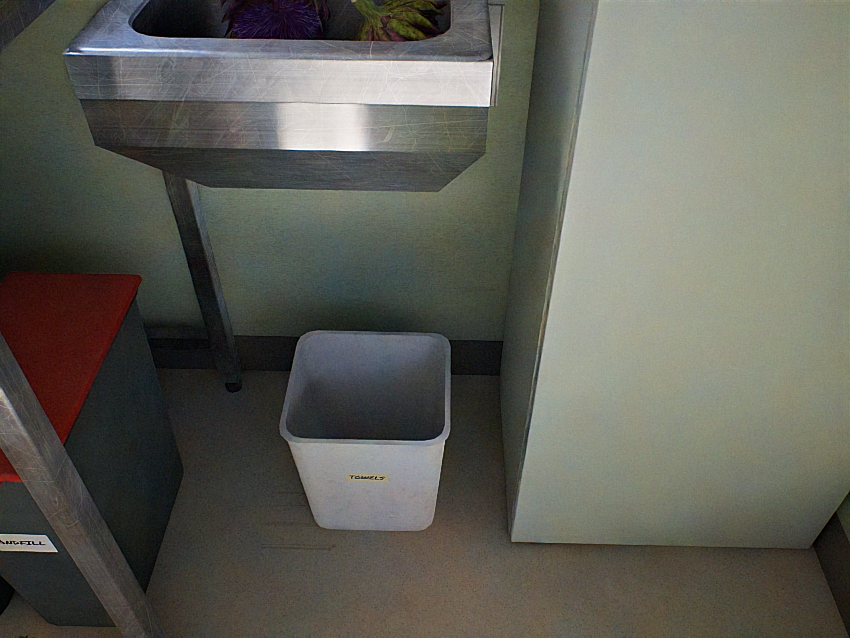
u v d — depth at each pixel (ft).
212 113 2.350
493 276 4.357
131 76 2.263
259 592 3.821
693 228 2.543
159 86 2.283
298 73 2.245
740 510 3.742
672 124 2.275
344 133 2.389
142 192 4.000
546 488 3.643
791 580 3.897
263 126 2.378
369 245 4.217
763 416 3.228
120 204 4.057
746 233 2.553
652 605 3.790
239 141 2.417
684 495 3.660
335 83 2.265
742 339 2.907
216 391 4.821
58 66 3.515
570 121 2.387
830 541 3.870
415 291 4.451
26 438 2.313
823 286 2.711
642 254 2.626
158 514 3.940
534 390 3.177
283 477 4.339
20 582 3.329
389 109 2.328
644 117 2.261
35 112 3.684
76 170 3.912
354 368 4.126
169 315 4.632
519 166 3.840
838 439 3.328
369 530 4.089
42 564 3.195
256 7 2.665
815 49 2.105
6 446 2.344
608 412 3.232
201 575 3.886
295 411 3.732
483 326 4.641
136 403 3.551
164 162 2.676
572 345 2.950
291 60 2.217
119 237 4.215
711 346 2.937
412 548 4.012
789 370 3.024
